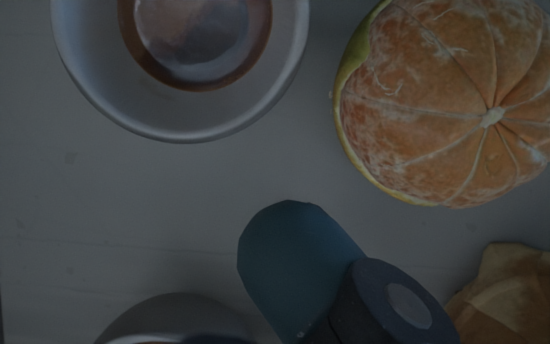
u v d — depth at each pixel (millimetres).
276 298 87
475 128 152
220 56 186
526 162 155
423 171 157
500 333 197
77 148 228
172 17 183
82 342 255
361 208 231
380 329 75
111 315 250
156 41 186
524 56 146
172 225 236
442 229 232
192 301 212
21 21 214
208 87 189
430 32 149
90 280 246
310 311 83
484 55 144
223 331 199
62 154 229
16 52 217
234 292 245
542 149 155
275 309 87
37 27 214
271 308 88
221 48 186
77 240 240
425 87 147
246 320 248
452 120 147
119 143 226
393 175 164
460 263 237
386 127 156
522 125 151
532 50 147
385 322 76
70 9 160
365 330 76
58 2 156
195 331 190
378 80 155
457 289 240
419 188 163
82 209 236
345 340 78
